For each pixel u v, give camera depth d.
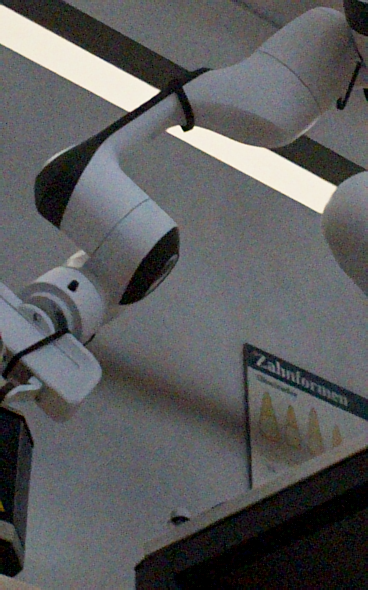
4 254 3.139
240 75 1.793
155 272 1.733
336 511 1.227
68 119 3.559
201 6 3.998
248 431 3.283
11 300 1.682
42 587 2.678
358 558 1.329
